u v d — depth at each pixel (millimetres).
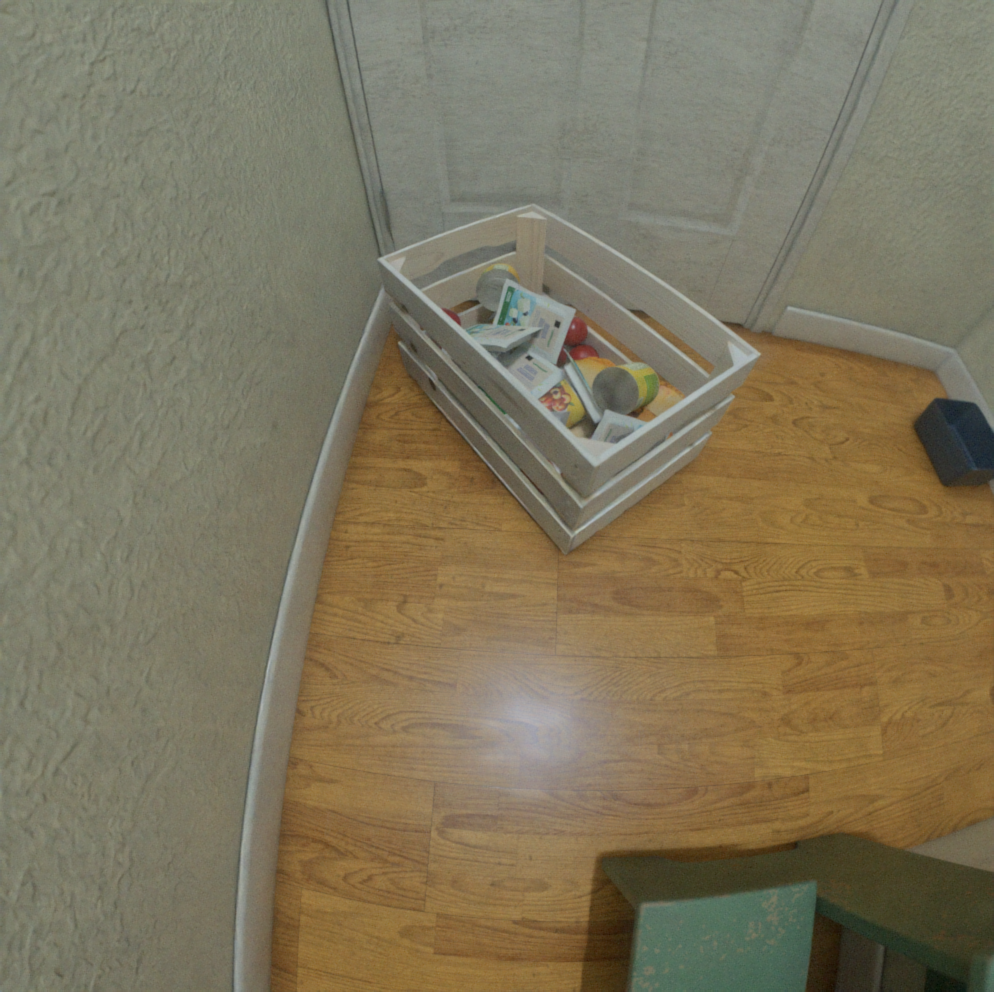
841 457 775
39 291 188
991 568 645
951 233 582
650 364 723
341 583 674
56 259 195
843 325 866
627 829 502
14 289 169
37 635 207
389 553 697
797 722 554
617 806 518
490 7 426
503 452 682
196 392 377
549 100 561
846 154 521
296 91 416
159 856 283
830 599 642
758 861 414
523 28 454
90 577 260
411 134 620
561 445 484
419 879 474
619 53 473
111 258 243
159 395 326
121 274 257
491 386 554
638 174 668
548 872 478
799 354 912
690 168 637
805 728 549
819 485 745
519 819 515
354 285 741
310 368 619
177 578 365
